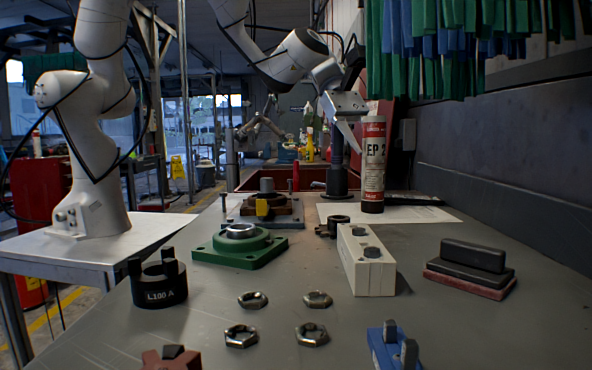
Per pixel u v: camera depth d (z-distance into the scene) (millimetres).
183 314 352
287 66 824
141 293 360
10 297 717
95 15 662
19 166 2312
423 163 1003
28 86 5766
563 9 319
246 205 760
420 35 348
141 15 5039
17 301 728
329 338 306
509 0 316
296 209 777
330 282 423
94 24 668
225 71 13342
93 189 755
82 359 272
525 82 557
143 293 359
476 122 743
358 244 435
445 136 913
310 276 442
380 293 382
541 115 523
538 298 354
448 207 813
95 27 671
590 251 386
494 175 677
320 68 794
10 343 722
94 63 744
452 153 873
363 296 384
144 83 814
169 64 11495
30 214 2373
